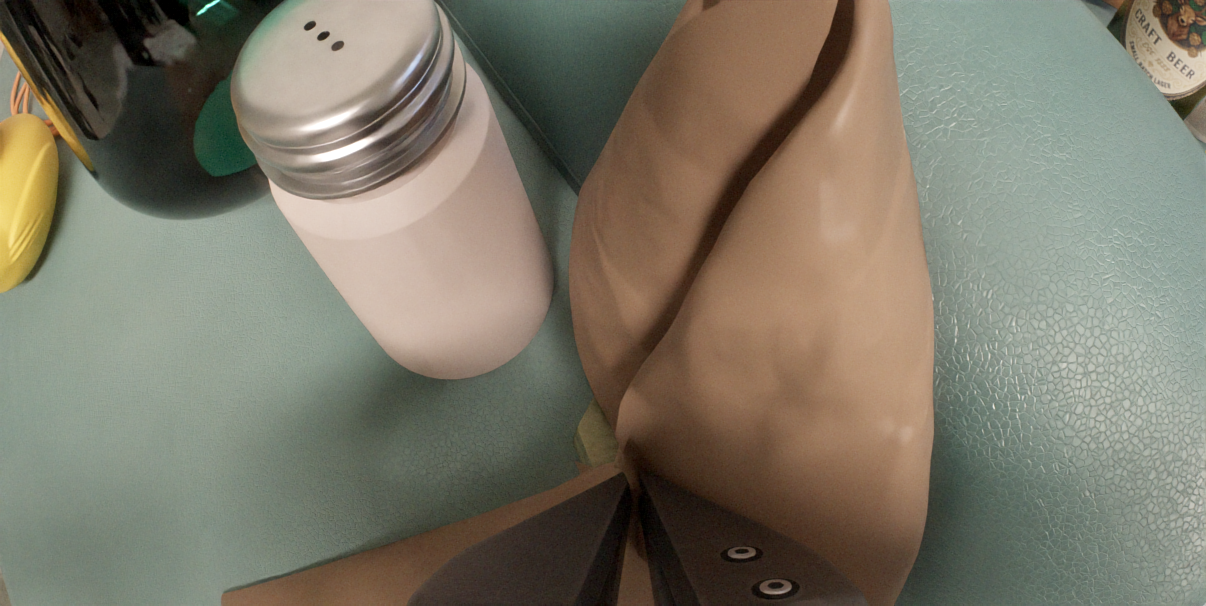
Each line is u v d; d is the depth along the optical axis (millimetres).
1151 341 90
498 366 172
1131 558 87
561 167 192
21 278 173
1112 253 95
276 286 187
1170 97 176
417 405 175
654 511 111
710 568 79
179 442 167
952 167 109
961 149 108
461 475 168
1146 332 91
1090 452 94
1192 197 94
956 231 108
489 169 115
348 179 93
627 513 131
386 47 84
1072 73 105
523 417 174
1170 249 91
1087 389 95
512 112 211
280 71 83
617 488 123
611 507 110
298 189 93
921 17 113
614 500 114
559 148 183
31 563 143
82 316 181
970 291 107
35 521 150
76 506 154
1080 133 100
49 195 181
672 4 136
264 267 189
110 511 156
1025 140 104
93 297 184
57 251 191
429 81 90
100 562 148
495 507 165
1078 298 97
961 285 108
